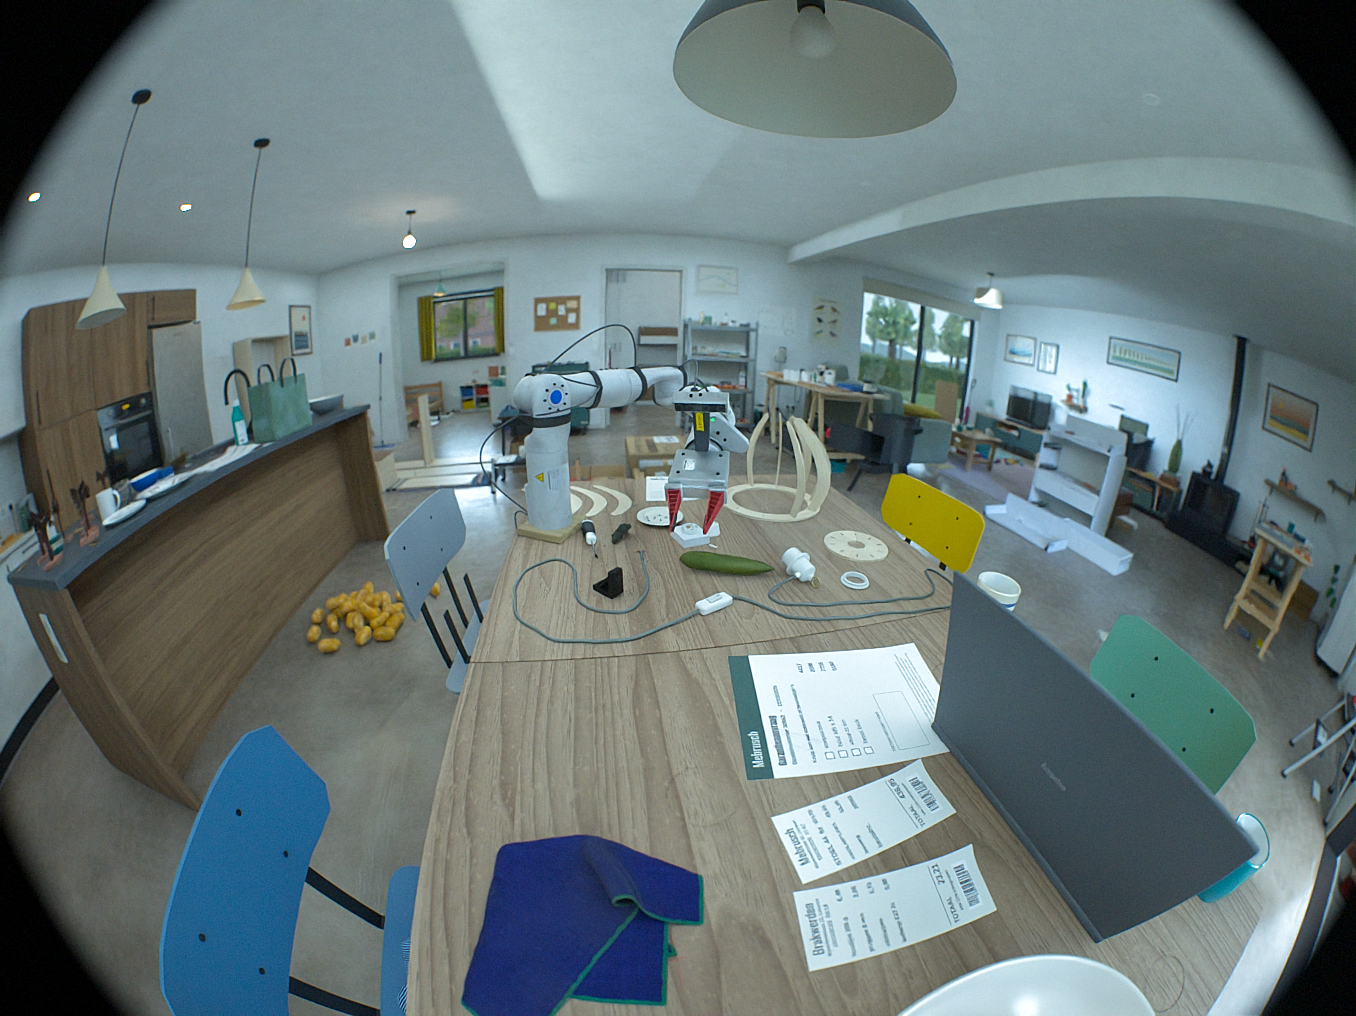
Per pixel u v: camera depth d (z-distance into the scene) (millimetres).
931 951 214
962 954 202
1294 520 1470
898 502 1305
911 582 798
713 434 757
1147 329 3322
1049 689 250
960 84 1005
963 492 3829
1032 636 263
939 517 1146
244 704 1054
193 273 1700
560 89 1406
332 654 1455
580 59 1159
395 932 350
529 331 5002
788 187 2900
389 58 764
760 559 876
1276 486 1677
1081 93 651
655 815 371
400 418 5022
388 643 1591
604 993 200
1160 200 833
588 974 213
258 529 1406
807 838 344
